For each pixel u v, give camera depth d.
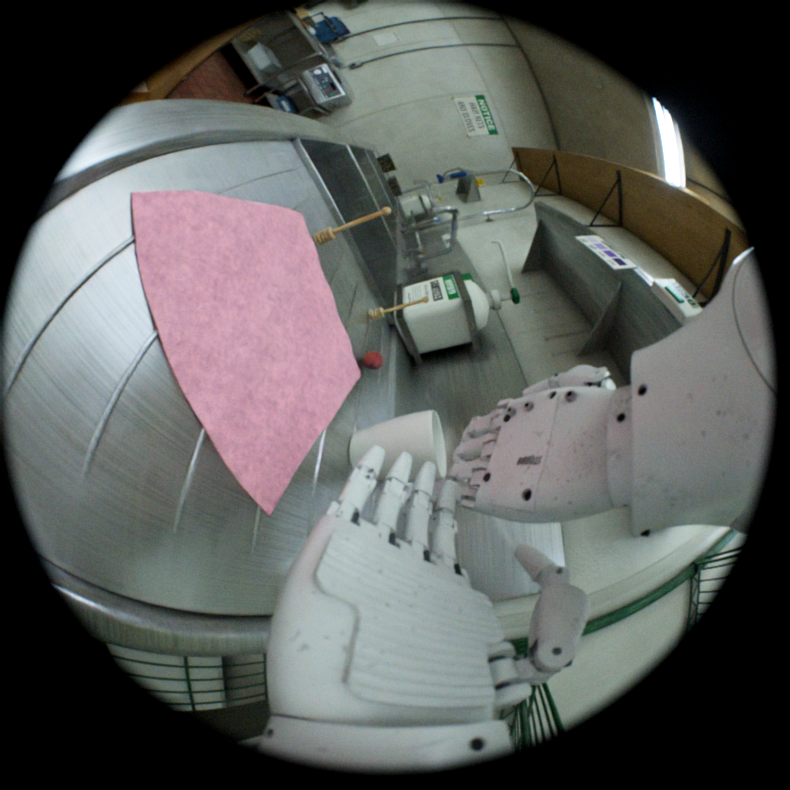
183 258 0.116
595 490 0.070
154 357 0.098
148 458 0.084
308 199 0.299
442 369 0.612
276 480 0.169
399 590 0.059
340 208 0.739
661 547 0.178
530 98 1.144
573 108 0.830
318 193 0.341
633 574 0.187
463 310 0.521
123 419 0.075
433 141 1.958
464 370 0.584
